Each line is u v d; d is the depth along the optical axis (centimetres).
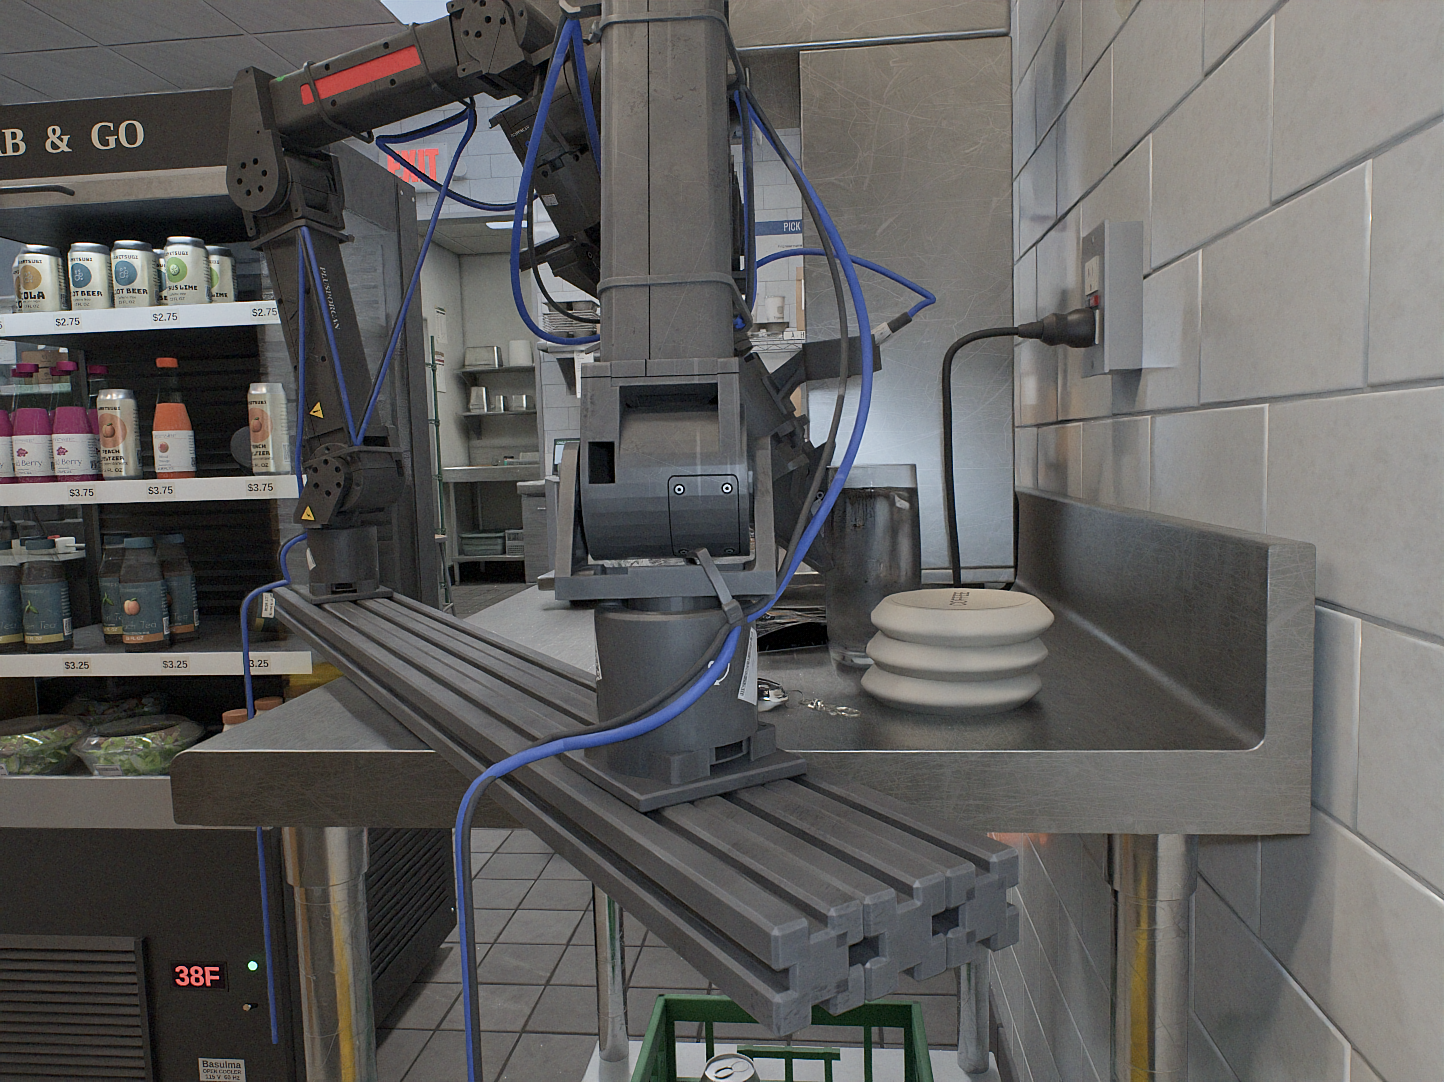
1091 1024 96.9
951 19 94.1
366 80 83.7
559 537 37.0
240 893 143.3
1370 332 44.6
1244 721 50.8
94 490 164.2
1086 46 90.7
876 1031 174.9
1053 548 93.3
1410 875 42.8
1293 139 51.4
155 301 170.0
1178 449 69.3
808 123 96.3
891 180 96.0
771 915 26.3
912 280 96.6
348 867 58.0
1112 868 53.9
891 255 96.6
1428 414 40.5
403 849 184.3
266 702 162.9
